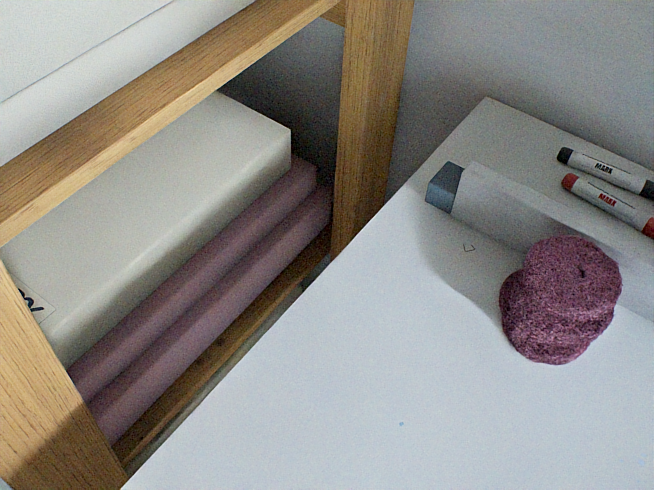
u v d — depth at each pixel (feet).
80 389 2.390
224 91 3.619
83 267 2.394
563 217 1.829
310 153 3.506
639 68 2.131
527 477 1.562
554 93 2.385
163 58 1.895
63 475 1.976
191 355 2.840
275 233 3.065
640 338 1.824
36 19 1.474
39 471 1.854
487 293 1.903
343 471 1.556
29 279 2.352
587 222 1.821
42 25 1.495
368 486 1.535
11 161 1.621
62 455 1.916
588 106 2.334
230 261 2.871
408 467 1.568
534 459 1.591
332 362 1.741
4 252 2.425
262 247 3.009
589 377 1.740
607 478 1.566
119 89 1.815
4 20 1.408
